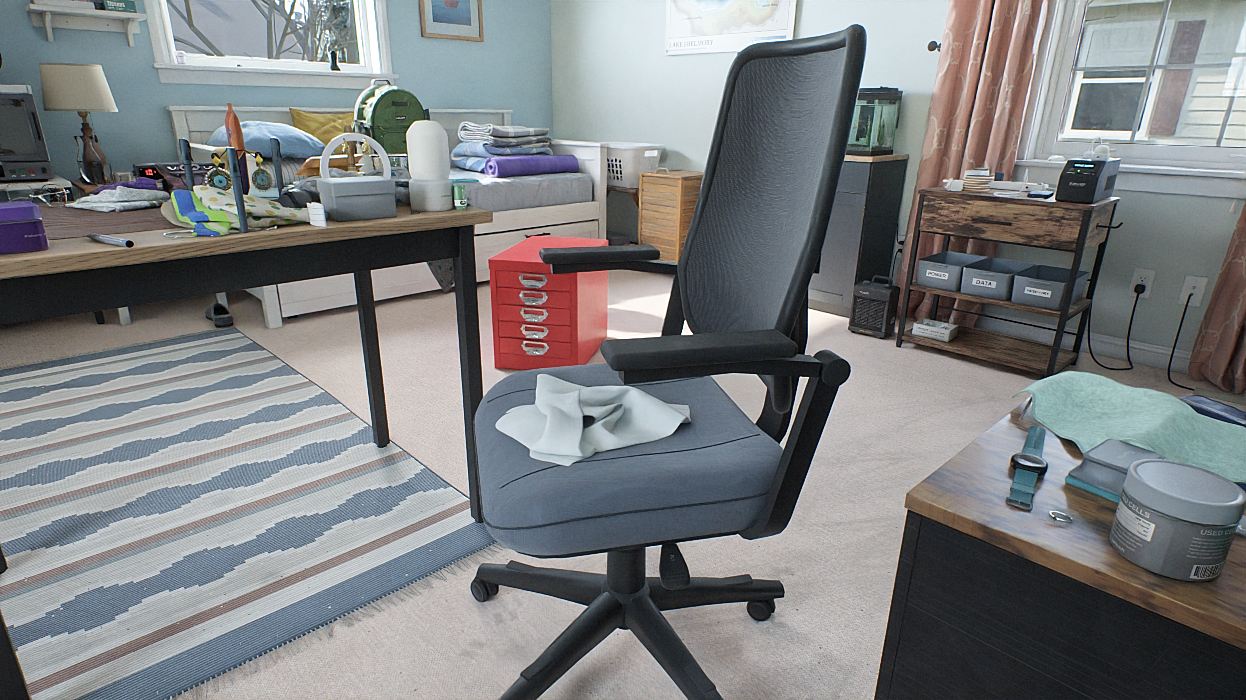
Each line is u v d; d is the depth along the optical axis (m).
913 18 3.137
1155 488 0.585
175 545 1.562
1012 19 2.806
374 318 1.891
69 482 1.813
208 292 1.129
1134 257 2.745
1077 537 0.645
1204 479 0.602
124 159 3.403
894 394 2.460
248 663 1.240
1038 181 2.912
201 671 1.219
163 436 2.066
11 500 1.729
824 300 3.372
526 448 1.049
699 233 1.263
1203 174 2.507
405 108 3.429
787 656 1.277
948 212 2.673
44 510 1.689
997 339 2.894
